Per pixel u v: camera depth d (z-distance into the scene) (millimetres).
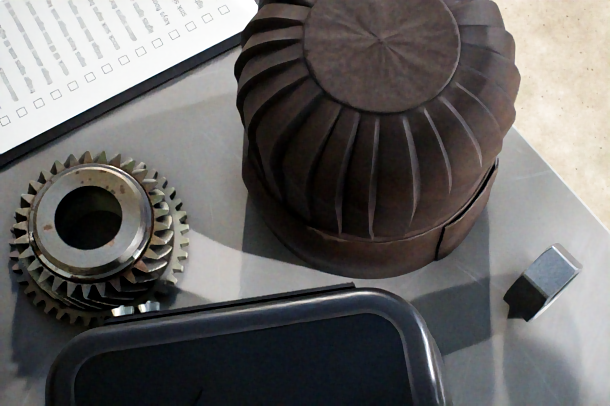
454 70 761
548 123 1940
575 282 931
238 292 930
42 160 970
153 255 895
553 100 1954
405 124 751
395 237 854
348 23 772
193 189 961
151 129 979
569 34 1997
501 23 800
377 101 753
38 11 1013
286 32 776
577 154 1921
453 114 754
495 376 906
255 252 942
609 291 929
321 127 754
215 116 983
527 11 2013
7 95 986
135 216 895
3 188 962
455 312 924
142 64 995
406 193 766
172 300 928
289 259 940
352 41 767
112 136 977
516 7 2015
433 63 762
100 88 987
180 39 1003
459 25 774
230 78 995
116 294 897
